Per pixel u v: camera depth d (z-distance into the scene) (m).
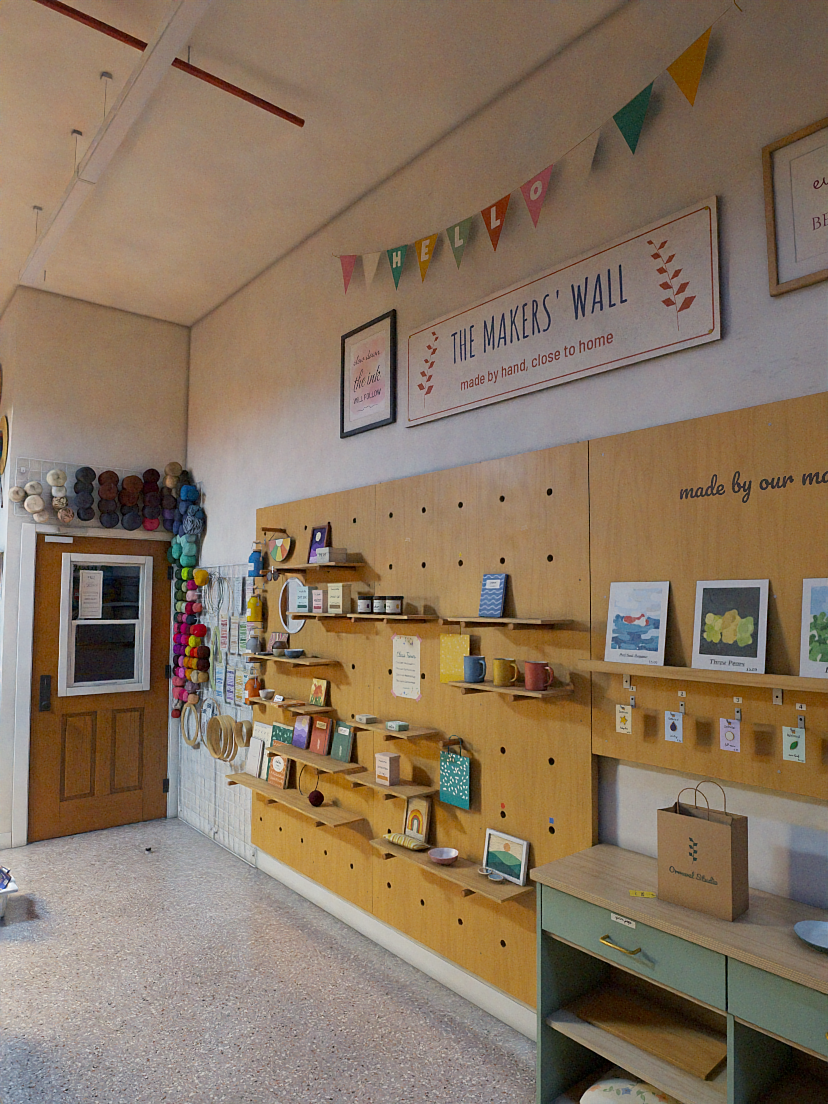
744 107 2.060
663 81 2.276
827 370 1.858
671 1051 1.879
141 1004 2.722
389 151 3.244
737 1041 1.640
